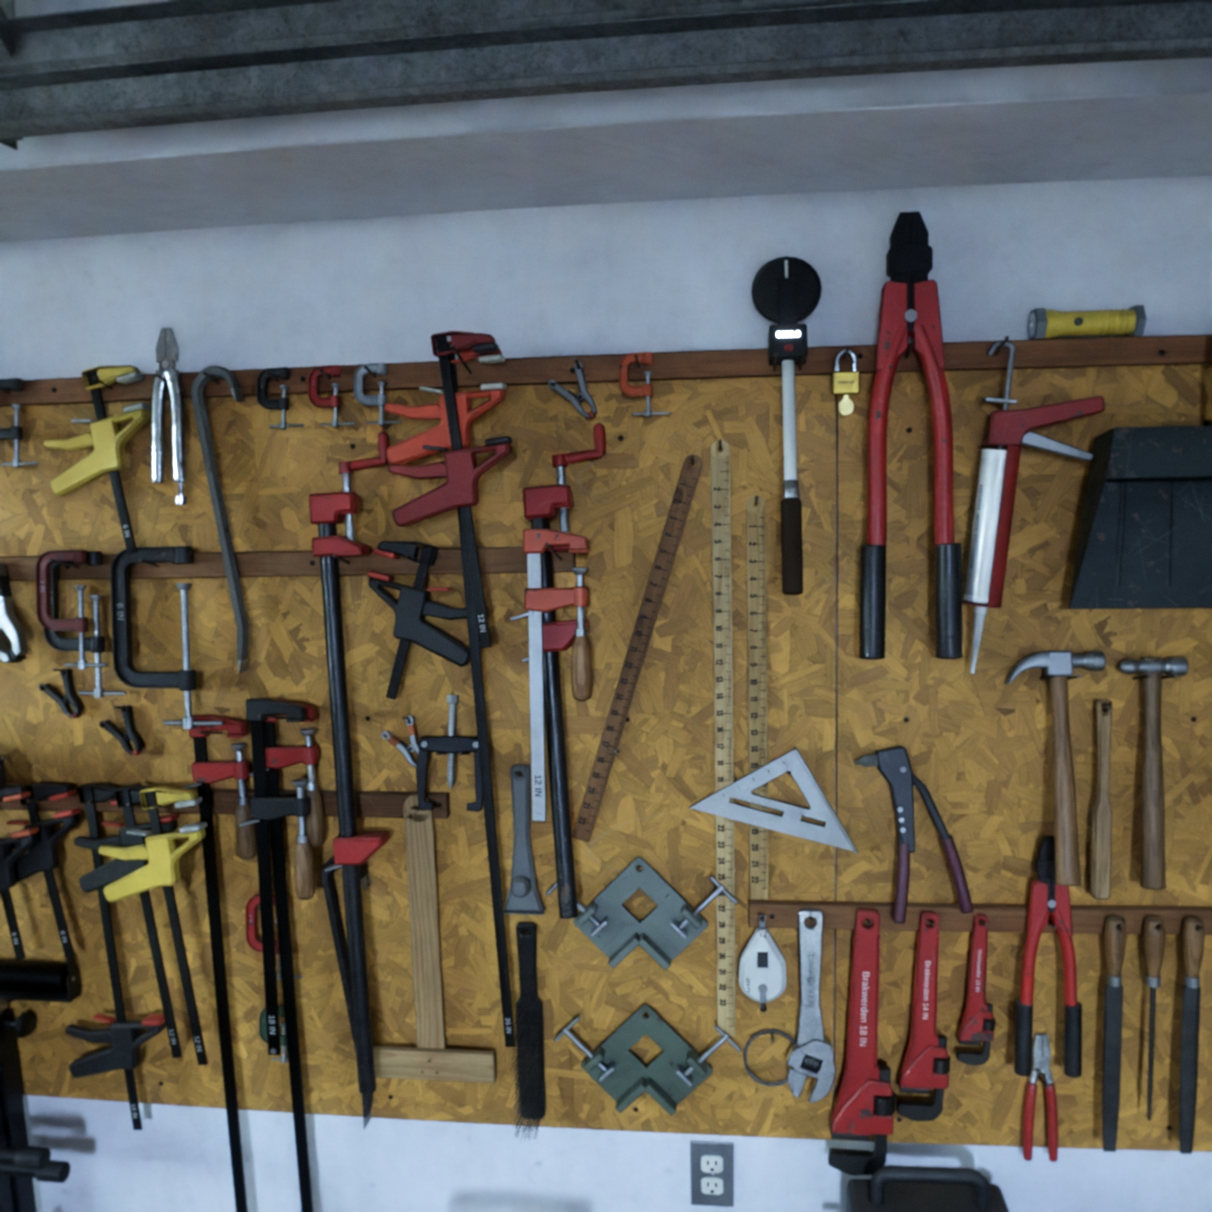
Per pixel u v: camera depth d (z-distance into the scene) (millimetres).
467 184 1361
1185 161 1315
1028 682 1486
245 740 1636
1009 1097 1567
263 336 1563
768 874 1566
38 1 1196
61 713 1668
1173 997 1519
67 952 1650
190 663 1631
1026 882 1523
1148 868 1437
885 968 1564
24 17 1107
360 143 1180
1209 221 1392
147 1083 1737
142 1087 1739
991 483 1393
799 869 1560
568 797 1457
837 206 1445
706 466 1500
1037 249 1422
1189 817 1484
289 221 1527
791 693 1528
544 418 1518
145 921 1610
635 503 1519
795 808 1531
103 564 1606
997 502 1392
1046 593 1468
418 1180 1714
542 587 1466
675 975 1603
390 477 1556
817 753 1534
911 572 1486
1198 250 1398
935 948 1515
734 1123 1624
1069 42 1025
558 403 1513
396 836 1627
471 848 1615
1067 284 1423
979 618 1428
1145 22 1014
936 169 1340
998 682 1491
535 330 1515
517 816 1577
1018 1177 1594
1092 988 1531
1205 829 1483
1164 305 1412
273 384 1539
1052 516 1454
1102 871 1465
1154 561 1400
